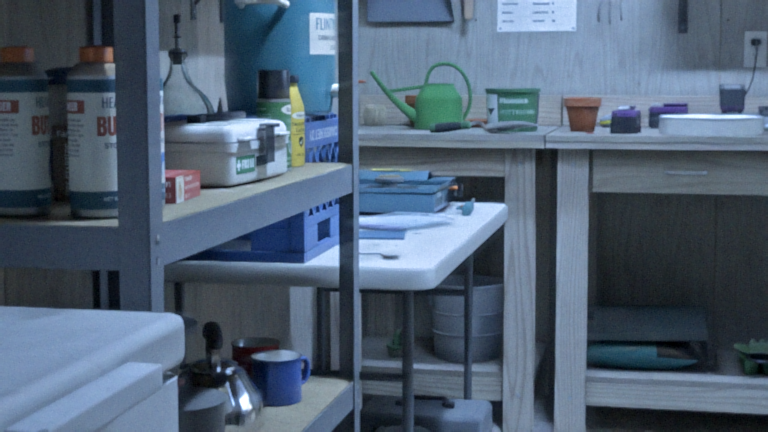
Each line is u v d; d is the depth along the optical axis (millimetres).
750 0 4225
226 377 2044
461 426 3367
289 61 2574
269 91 2218
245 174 1974
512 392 3962
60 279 2393
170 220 1540
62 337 1264
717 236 4326
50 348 1215
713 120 3724
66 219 1543
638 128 3885
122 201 1465
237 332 3388
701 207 4327
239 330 3404
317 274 2526
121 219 1468
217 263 2570
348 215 2445
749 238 4305
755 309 4326
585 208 3857
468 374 3616
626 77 4333
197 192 1814
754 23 4230
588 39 4345
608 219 4395
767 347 3967
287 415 2207
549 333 4466
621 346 4010
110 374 1194
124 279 1475
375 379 2631
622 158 3819
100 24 2501
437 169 3937
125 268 1473
